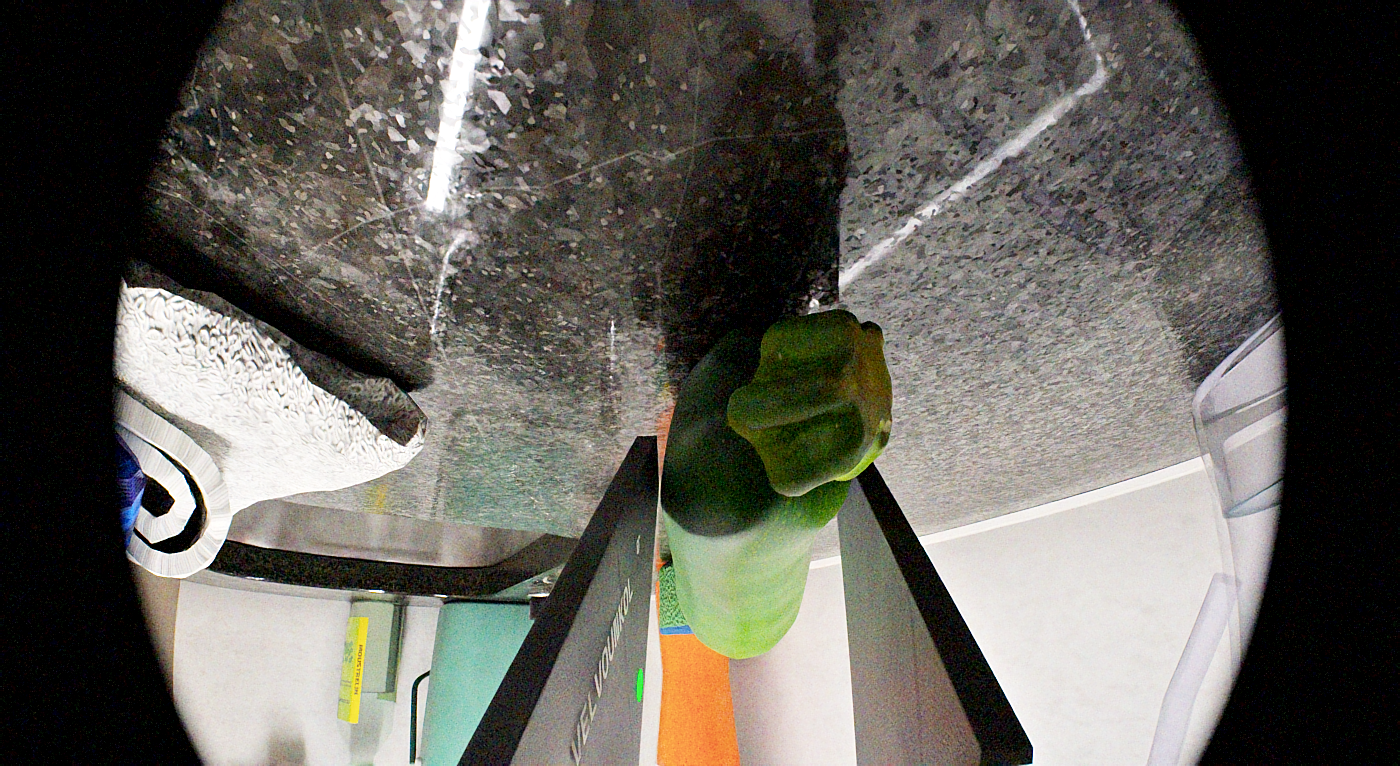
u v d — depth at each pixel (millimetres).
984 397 131
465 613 614
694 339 101
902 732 60
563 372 111
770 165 65
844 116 59
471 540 627
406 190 65
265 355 81
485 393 119
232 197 62
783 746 388
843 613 361
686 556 114
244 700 584
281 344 89
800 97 56
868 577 79
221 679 575
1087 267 83
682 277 84
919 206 71
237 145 55
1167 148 60
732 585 114
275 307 85
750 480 75
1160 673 195
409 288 83
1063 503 246
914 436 155
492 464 164
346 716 594
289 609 650
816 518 80
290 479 112
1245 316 96
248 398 81
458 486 186
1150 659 200
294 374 85
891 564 67
